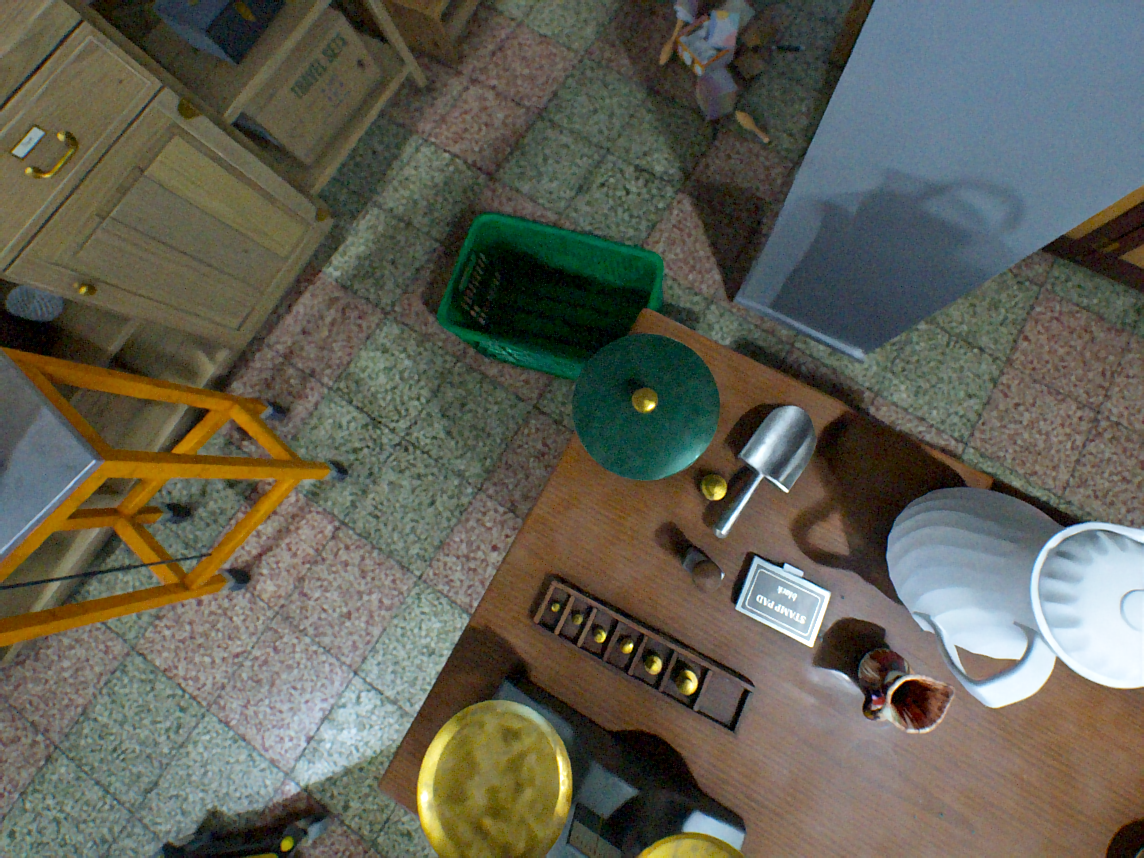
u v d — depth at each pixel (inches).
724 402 25.65
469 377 62.87
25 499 32.63
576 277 64.88
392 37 64.33
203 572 50.58
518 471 60.08
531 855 17.95
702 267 65.42
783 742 22.15
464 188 68.98
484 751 18.92
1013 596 15.87
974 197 29.98
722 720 22.06
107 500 55.74
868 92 27.20
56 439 33.49
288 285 65.97
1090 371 61.02
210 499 60.27
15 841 52.73
